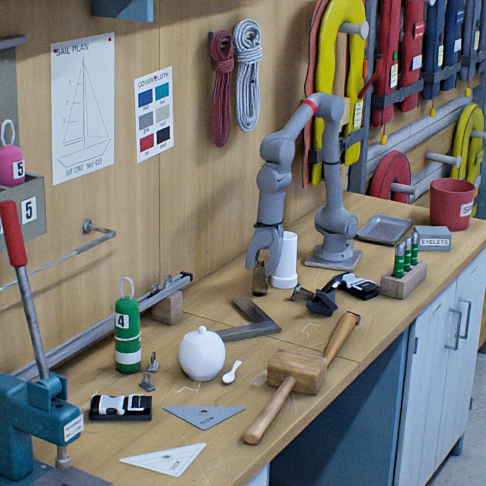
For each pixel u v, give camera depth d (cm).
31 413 170.3
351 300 261.2
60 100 206.1
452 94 423.1
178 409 208.0
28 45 194.2
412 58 358.2
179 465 188.9
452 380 309.9
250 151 280.9
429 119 412.6
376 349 238.0
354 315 252.8
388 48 336.5
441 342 289.9
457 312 288.5
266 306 256.7
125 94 225.2
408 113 381.2
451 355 302.6
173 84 241.0
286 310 254.8
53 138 206.6
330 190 275.3
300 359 218.0
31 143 201.1
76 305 225.3
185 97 246.7
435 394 296.2
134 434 199.1
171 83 240.1
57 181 210.6
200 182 261.1
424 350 276.7
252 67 261.4
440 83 401.1
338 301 260.5
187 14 240.0
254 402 212.0
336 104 261.3
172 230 254.0
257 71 263.5
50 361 208.1
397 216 321.8
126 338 218.0
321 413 284.9
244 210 284.9
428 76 381.0
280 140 249.6
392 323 248.9
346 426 281.7
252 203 288.2
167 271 255.9
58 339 221.9
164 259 253.5
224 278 272.7
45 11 196.4
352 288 265.0
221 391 216.0
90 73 212.7
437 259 288.7
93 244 212.3
